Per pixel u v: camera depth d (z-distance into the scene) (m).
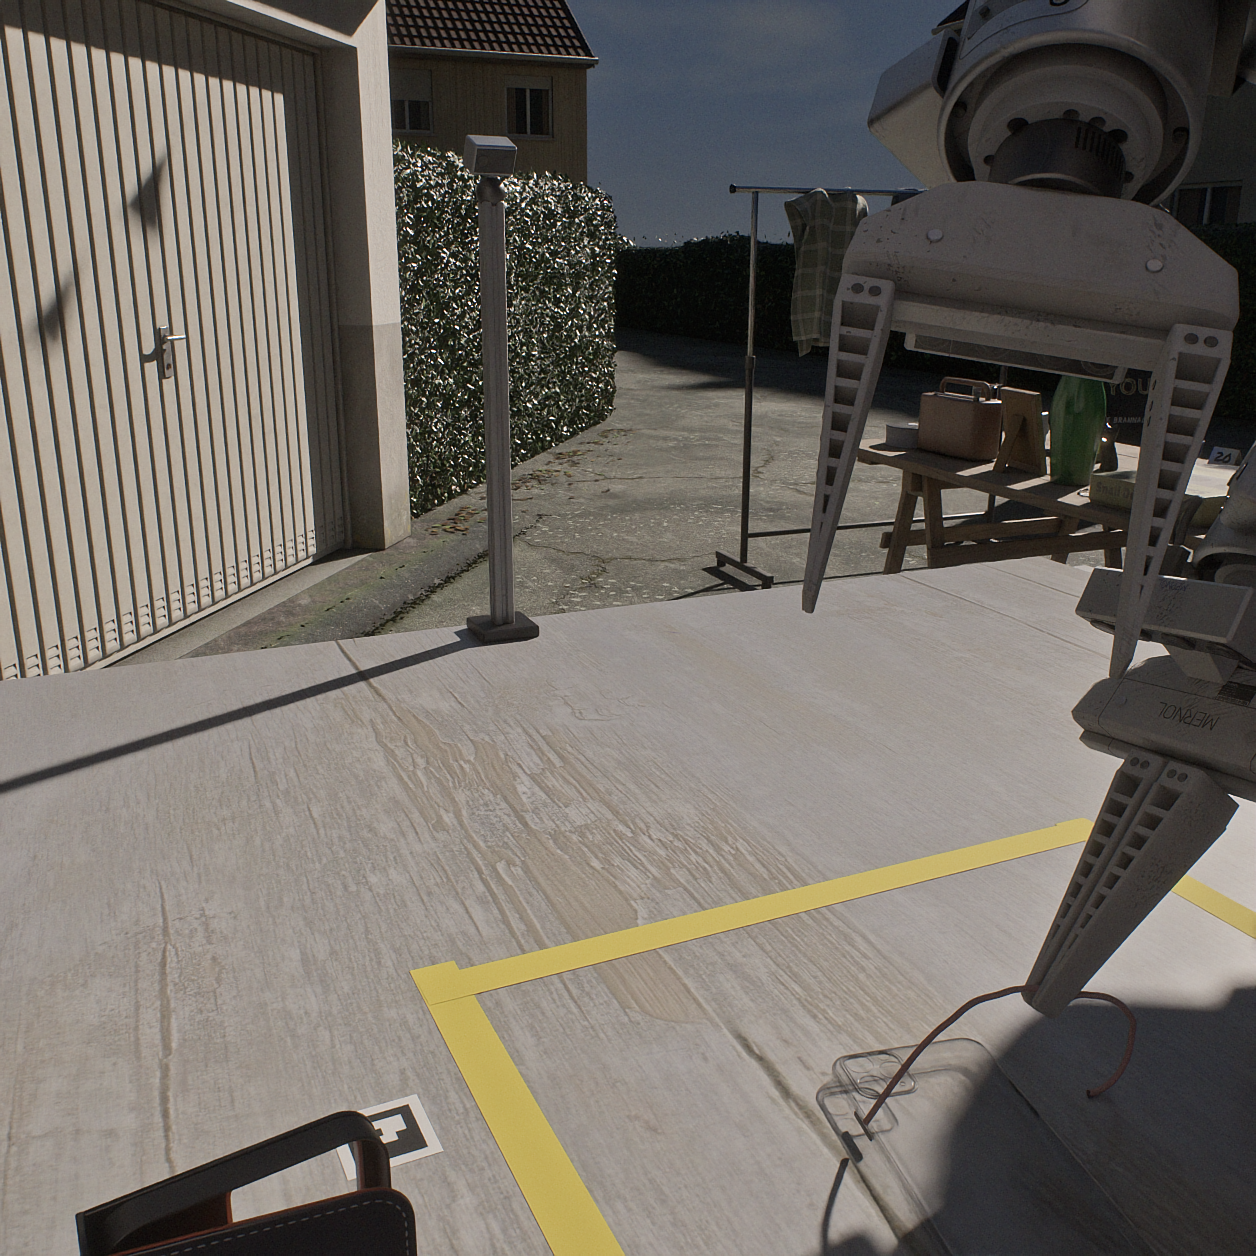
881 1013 0.638
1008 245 0.434
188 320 4.120
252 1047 0.609
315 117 4.866
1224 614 0.505
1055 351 0.454
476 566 5.132
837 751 0.973
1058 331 0.436
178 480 4.128
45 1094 0.574
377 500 5.352
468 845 0.817
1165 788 0.551
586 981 0.665
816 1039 0.616
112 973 0.670
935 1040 0.616
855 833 0.835
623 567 5.129
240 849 0.810
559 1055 0.603
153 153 3.880
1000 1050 0.608
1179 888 0.764
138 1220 0.297
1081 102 0.445
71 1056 0.601
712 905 0.743
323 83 4.887
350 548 5.418
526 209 7.090
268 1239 0.299
